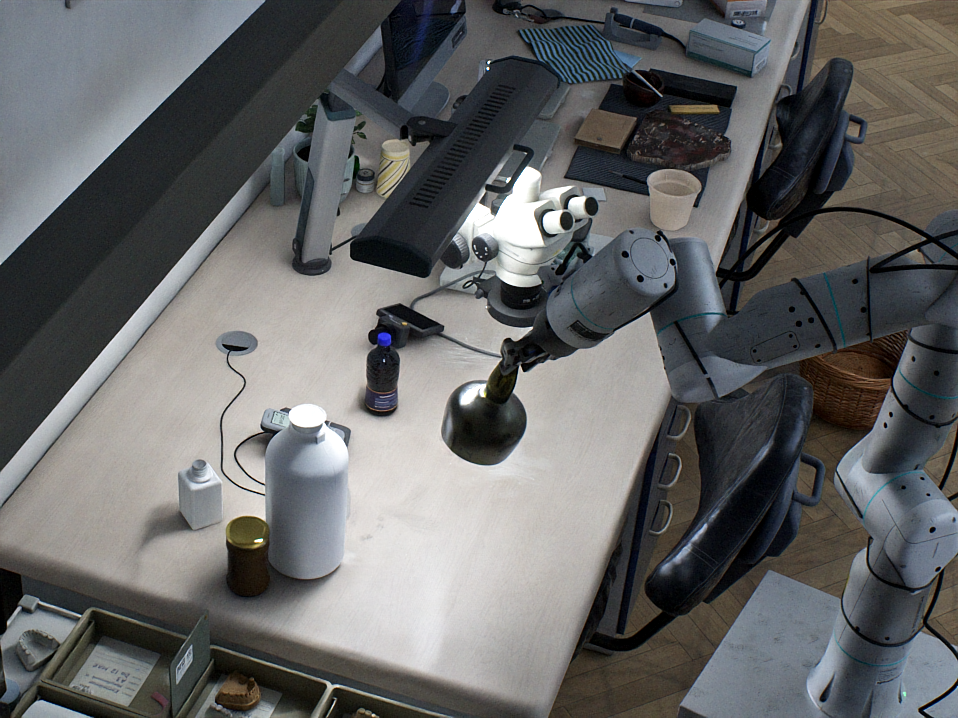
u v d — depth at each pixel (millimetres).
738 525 2800
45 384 1332
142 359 3311
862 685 2503
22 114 2731
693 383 2226
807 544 4243
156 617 2791
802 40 5807
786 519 2935
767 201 4061
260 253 3626
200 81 1642
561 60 4374
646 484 3639
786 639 2689
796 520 2940
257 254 3622
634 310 2262
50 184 2876
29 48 2704
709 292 2271
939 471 4475
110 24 2955
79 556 2848
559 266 2420
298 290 3512
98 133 3006
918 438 2338
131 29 3038
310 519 2725
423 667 2644
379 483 3013
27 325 1307
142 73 3122
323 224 3465
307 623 2724
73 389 3136
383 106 2959
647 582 2837
